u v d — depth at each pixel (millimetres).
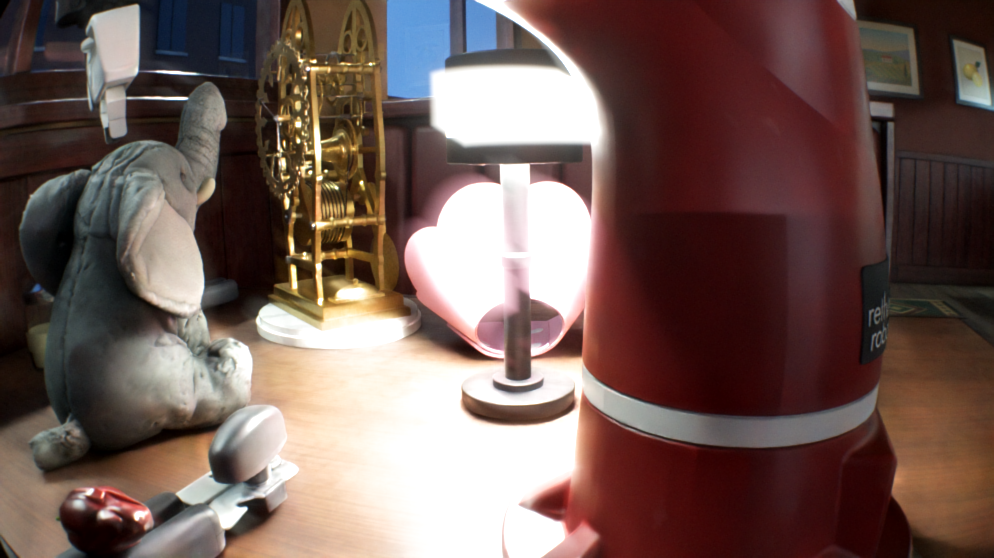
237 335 727
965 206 4260
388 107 1372
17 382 529
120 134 555
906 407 465
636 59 246
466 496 380
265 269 1185
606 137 265
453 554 320
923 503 320
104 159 437
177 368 427
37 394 505
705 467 232
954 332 656
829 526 233
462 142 455
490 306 593
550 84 440
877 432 248
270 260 1200
